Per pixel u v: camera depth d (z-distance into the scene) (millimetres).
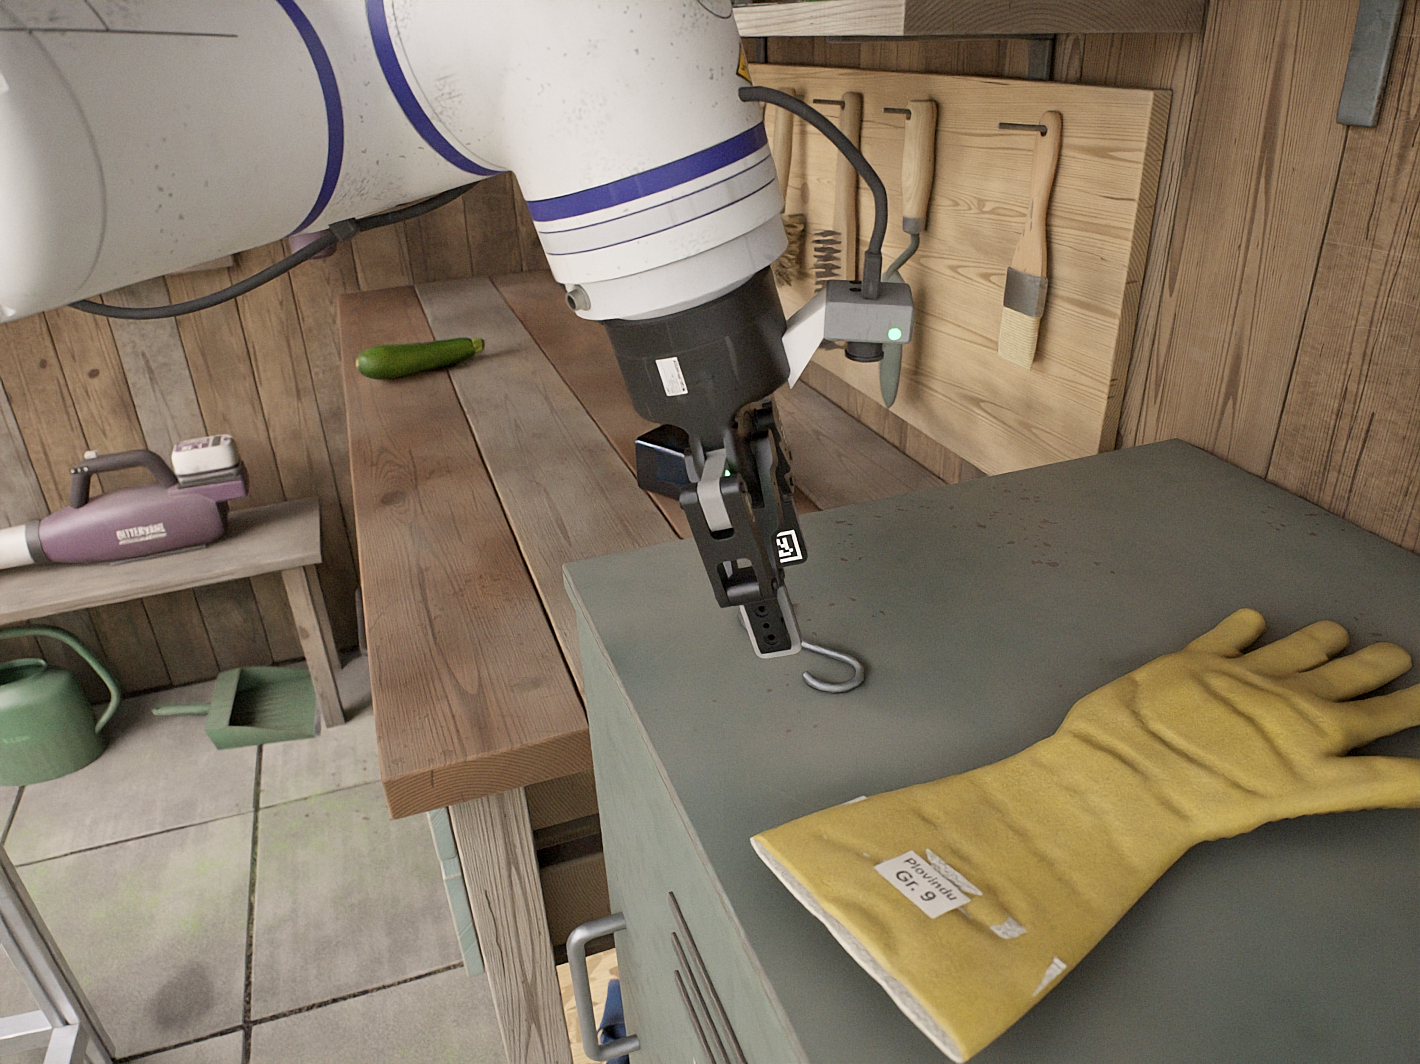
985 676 463
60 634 1824
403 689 743
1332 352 586
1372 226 544
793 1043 300
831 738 427
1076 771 376
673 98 328
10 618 1677
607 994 1173
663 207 341
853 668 473
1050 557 562
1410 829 362
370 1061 1344
